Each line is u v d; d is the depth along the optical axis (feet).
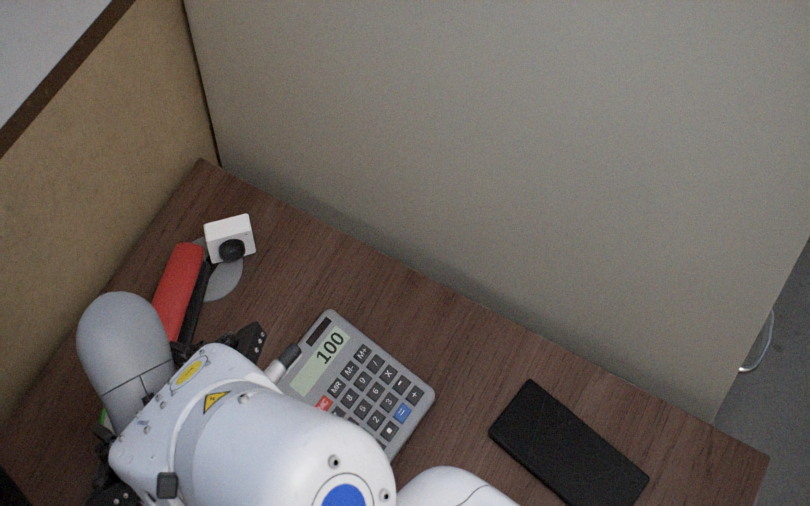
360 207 3.781
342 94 3.333
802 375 6.148
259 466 1.592
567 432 3.325
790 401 6.064
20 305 3.280
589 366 3.480
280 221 3.778
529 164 3.081
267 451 1.600
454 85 3.004
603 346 3.581
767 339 4.373
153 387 2.369
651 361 3.489
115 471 2.110
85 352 2.341
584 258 3.272
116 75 3.301
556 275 3.423
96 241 3.549
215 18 3.407
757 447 5.919
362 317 3.576
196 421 1.850
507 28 2.723
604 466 3.267
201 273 3.597
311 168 3.767
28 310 3.330
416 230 3.688
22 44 2.847
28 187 3.098
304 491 1.548
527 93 2.863
